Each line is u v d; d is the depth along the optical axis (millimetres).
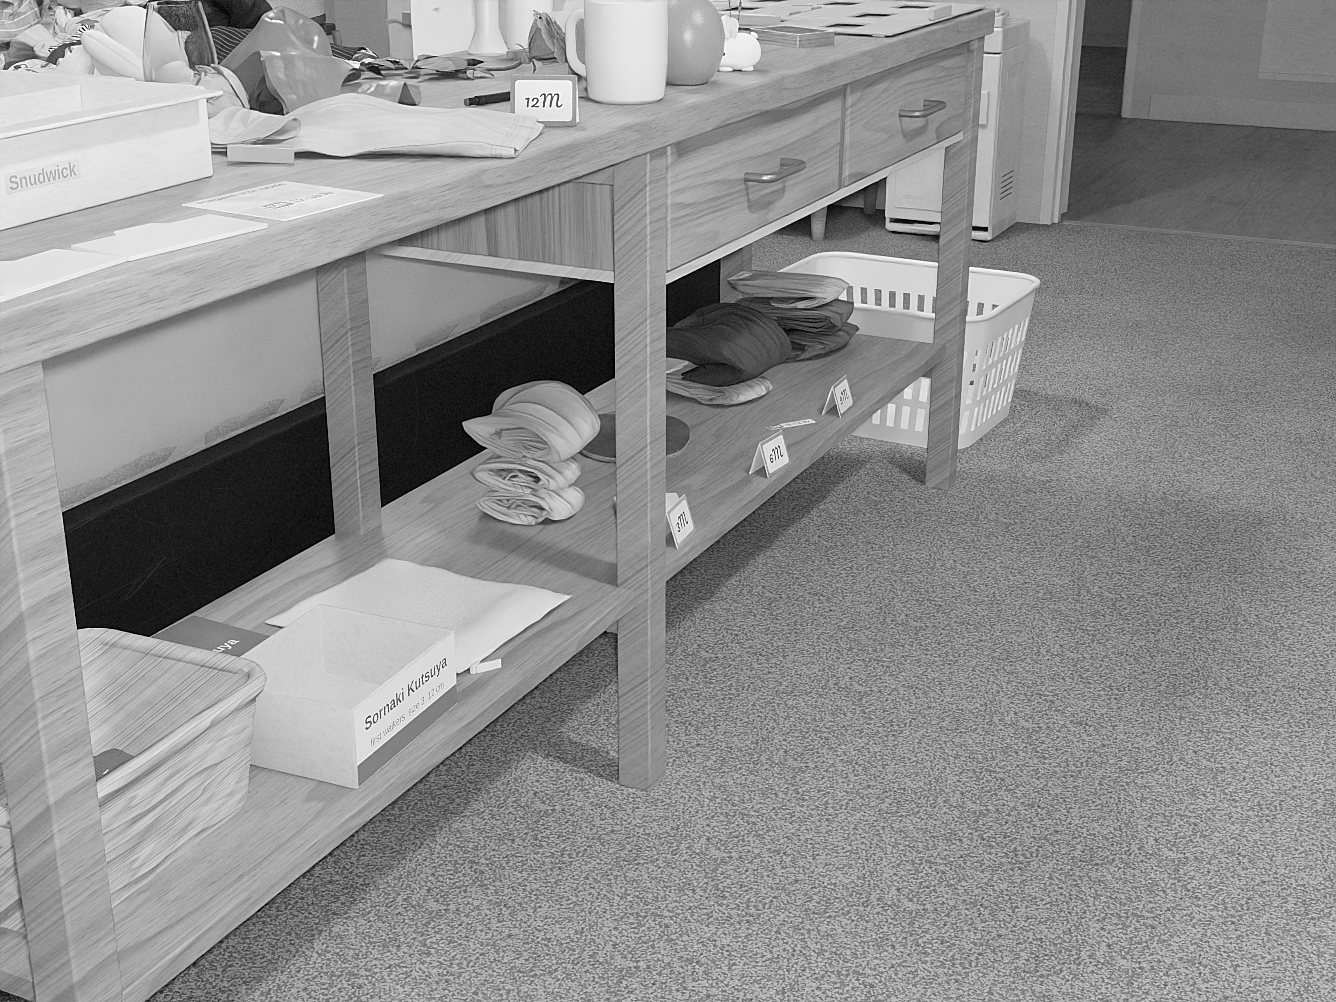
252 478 1958
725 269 2889
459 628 1764
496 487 2033
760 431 2367
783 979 1643
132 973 1256
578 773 1996
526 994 1622
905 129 2392
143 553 1818
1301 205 4936
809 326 2680
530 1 2122
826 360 2679
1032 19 4559
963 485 2863
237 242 1170
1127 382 3389
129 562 1802
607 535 2022
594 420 2037
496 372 2391
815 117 2095
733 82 1882
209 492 1896
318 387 2141
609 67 1718
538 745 2057
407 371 2208
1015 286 3191
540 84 1610
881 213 4843
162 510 1834
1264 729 2097
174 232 1181
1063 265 4278
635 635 1896
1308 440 3073
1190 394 3318
